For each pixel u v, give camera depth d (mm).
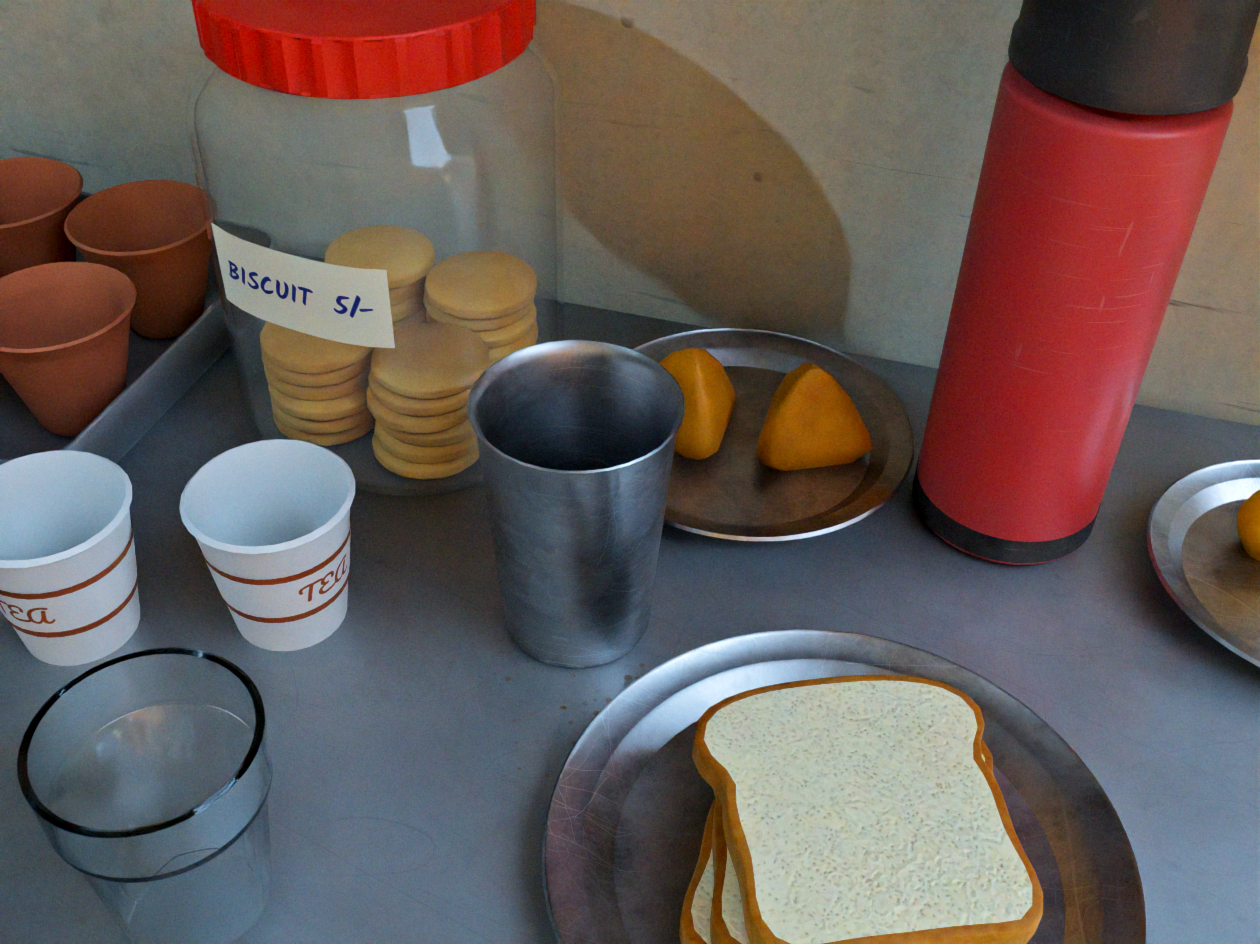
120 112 697
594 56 603
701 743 422
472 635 509
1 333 575
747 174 619
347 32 444
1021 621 521
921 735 426
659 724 467
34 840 436
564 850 423
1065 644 513
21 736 468
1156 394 631
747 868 387
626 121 619
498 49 471
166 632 507
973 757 420
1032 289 464
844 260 633
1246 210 564
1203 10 396
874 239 621
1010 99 444
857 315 649
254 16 453
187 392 622
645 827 439
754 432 600
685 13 579
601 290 683
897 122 583
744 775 412
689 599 526
